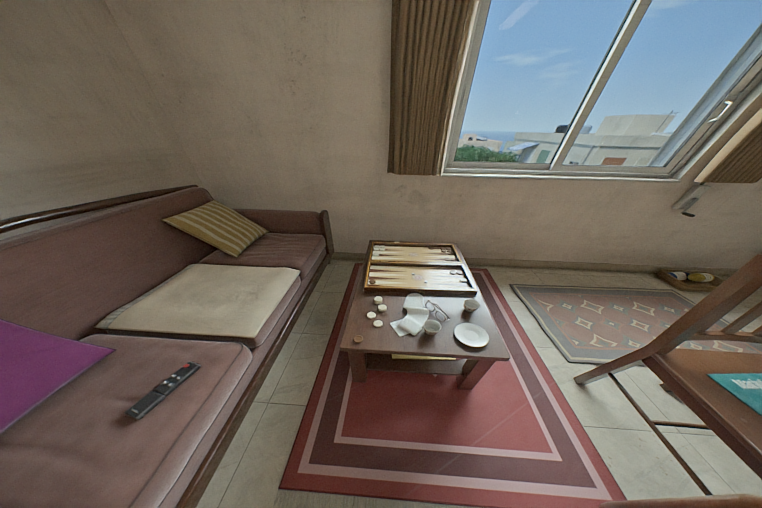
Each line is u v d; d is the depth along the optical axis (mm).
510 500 714
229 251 1279
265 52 1108
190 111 1303
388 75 1138
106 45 1041
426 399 977
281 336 1062
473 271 1860
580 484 749
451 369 974
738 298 600
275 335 1045
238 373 765
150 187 1270
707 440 865
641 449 838
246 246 1377
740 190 1407
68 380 649
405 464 787
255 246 1438
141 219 1070
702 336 703
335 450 819
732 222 1553
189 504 602
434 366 985
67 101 932
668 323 1384
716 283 1711
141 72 1187
